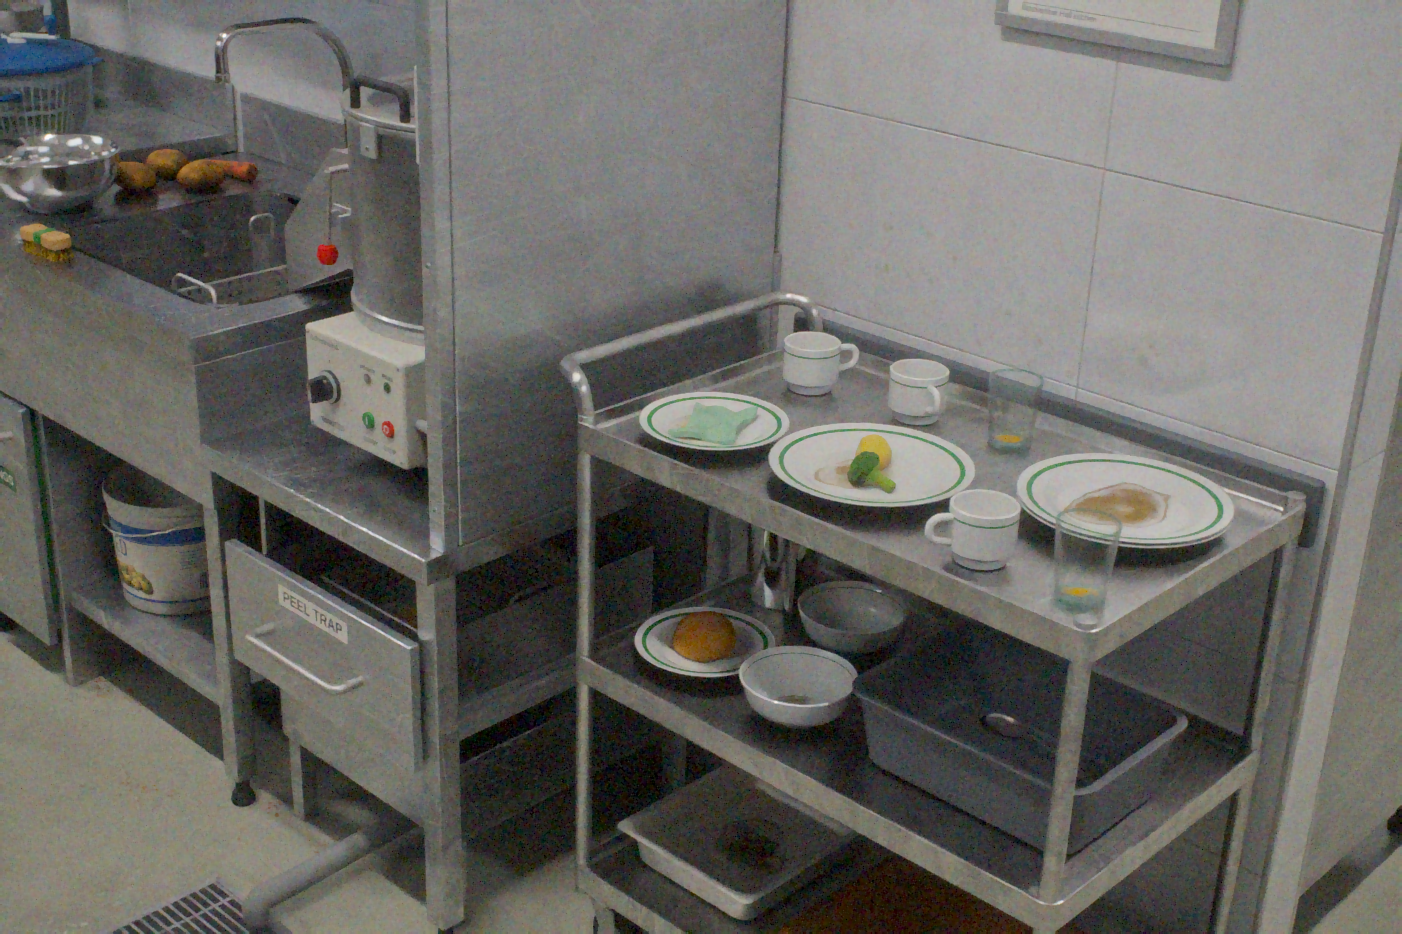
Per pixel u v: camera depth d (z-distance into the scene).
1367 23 2.074
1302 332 2.232
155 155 3.507
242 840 3.001
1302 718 2.394
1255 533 2.153
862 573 2.801
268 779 3.163
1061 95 2.377
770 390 2.589
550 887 2.910
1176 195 2.301
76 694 3.397
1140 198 2.338
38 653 3.531
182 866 2.932
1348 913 2.916
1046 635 1.952
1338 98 2.121
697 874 2.596
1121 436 2.429
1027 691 2.427
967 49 2.459
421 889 2.896
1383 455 2.318
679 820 2.784
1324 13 2.105
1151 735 2.307
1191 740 2.430
